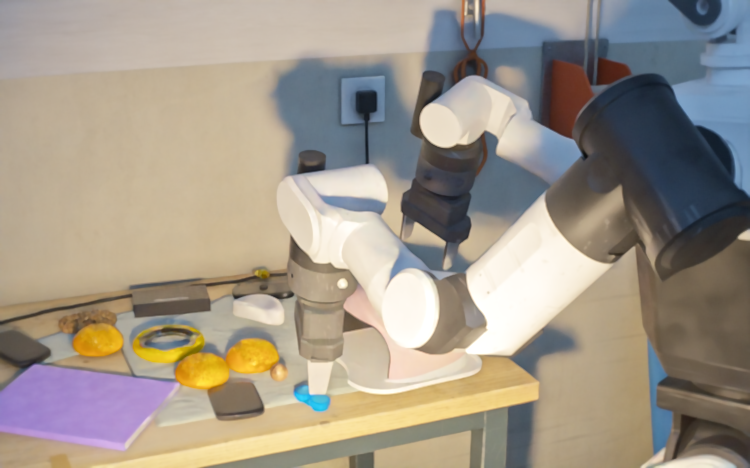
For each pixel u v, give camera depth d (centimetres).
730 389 106.1
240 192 182.8
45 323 164.4
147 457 125.5
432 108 142.3
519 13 194.6
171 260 181.3
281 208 123.2
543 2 196.0
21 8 158.9
